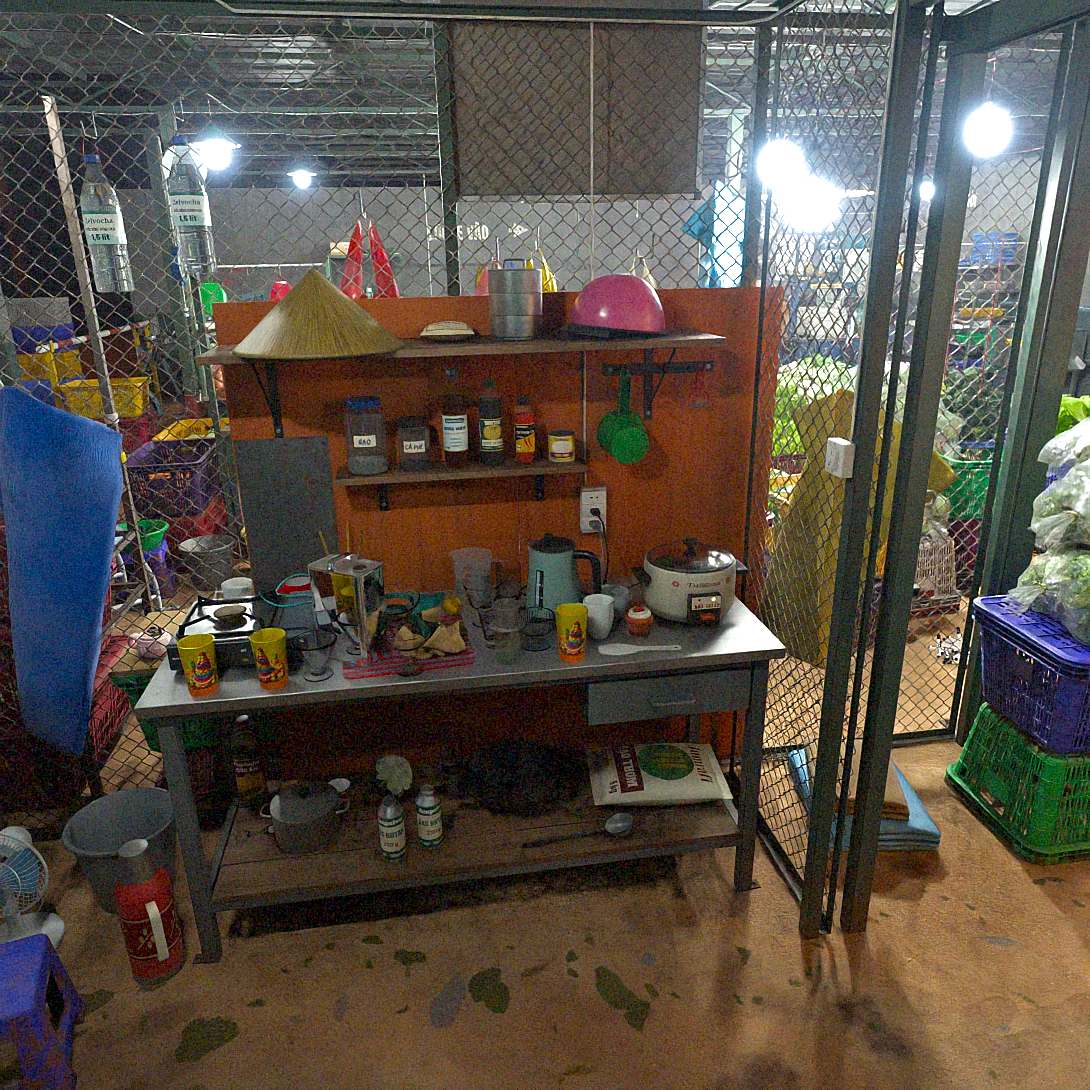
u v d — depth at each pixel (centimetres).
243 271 1079.8
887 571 188.9
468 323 228.0
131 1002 204.1
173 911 209.5
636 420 236.5
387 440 235.0
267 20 536.8
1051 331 255.9
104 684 295.4
